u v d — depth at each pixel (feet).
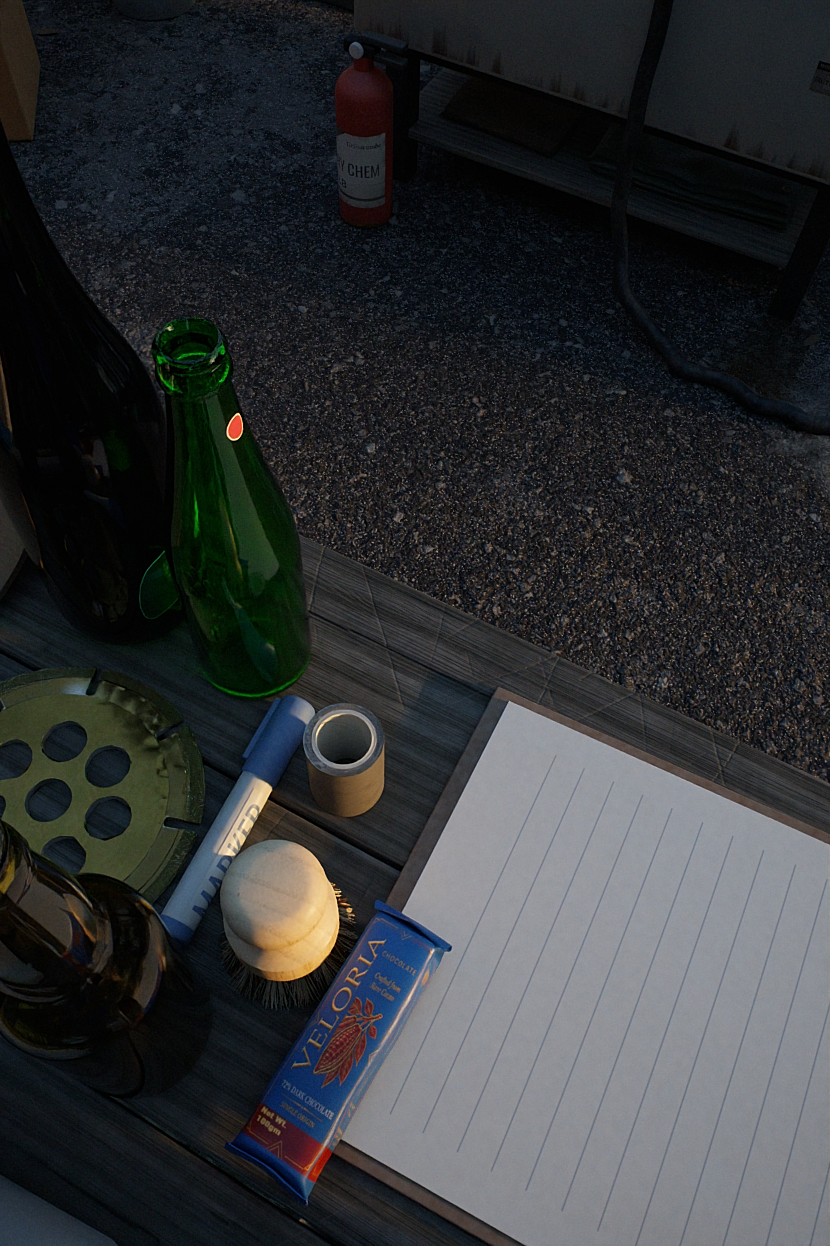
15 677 1.695
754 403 5.756
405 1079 1.377
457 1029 1.413
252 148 7.049
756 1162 1.334
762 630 5.045
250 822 1.544
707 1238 1.288
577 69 5.558
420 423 5.724
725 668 4.924
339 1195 1.318
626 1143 1.343
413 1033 1.409
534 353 6.044
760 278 6.452
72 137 7.066
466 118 6.550
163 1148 1.341
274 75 7.532
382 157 6.212
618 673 4.895
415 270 6.413
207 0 8.069
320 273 6.376
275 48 7.725
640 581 5.185
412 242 6.557
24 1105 1.365
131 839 1.548
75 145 7.018
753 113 5.273
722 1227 1.294
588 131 6.595
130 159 6.950
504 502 5.437
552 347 6.074
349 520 5.347
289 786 1.617
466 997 1.436
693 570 5.229
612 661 4.930
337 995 1.367
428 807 1.604
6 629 1.758
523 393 5.867
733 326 6.210
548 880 1.529
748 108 5.266
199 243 6.501
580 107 5.823
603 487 5.509
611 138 6.237
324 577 1.832
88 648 1.742
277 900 1.254
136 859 1.532
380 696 1.707
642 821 1.582
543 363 6.001
